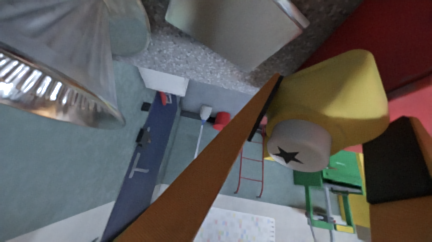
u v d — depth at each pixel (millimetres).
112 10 120
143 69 583
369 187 52
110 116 125
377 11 79
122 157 632
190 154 2201
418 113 70
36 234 308
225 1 95
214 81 191
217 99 1923
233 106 2020
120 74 480
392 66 67
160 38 144
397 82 64
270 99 57
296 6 100
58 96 128
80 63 74
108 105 78
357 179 1908
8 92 111
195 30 118
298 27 102
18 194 256
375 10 80
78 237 452
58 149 314
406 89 60
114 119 120
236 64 143
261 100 55
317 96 52
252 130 58
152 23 130
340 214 2243
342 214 2222
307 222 1916
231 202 2051
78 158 378
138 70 599
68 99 131
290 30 105
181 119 2384
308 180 2045
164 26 131
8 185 238
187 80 706
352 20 93
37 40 60
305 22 101
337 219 2207
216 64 163
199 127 2384
